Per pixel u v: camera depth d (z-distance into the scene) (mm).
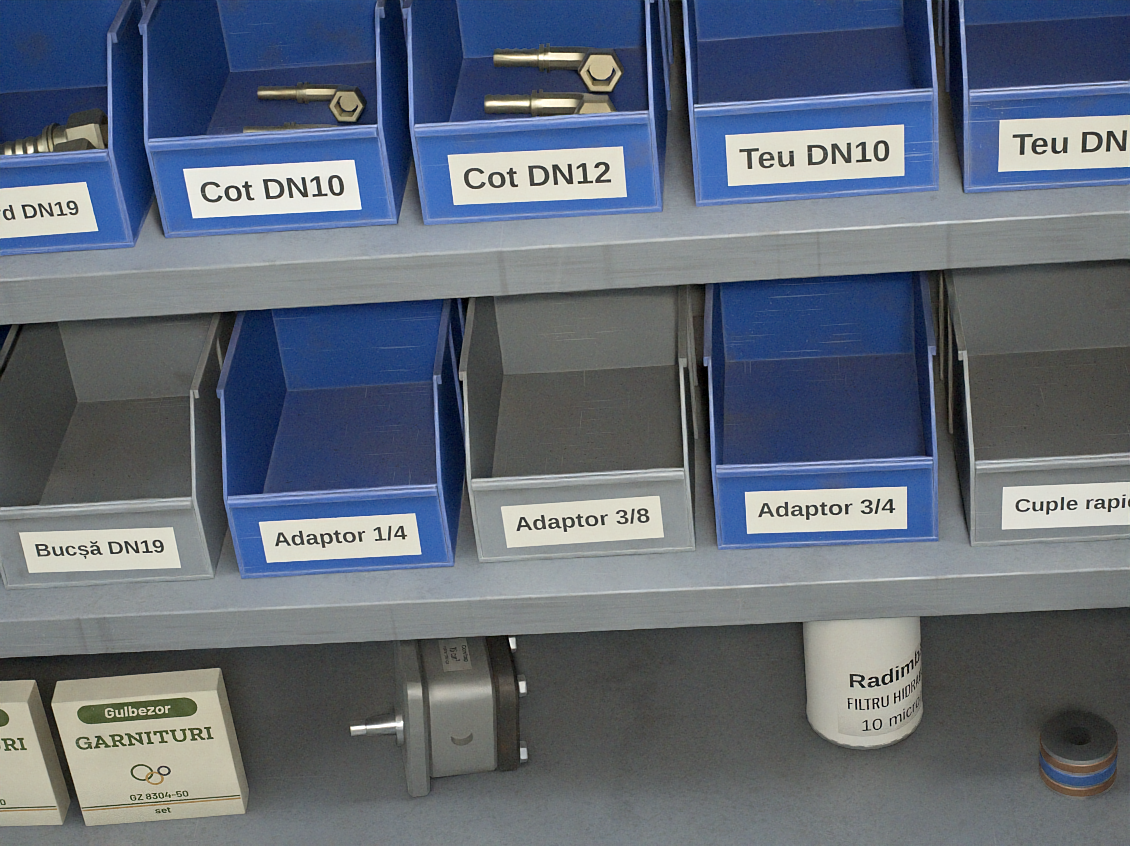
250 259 1479
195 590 1651
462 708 1854
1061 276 1752
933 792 1843
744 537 1623
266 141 1463
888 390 1766
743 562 1617
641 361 1823
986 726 1899
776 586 1594
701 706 1953
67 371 1841
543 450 1745
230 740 1862
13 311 1502
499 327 1811
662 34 1548
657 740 1924
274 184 1485
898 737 1885
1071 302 1764
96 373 1846
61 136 1580
